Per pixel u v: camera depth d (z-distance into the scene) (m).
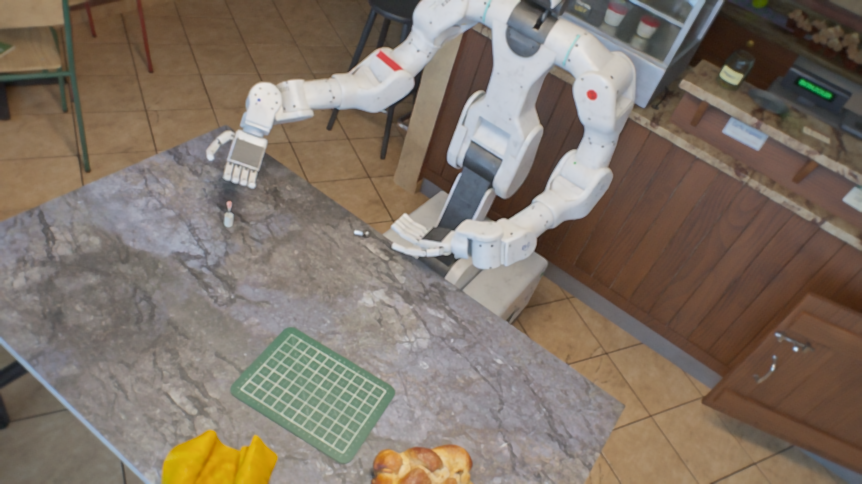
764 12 3.631
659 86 2.269
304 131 3.224
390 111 3.075
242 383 1.358
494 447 1.408
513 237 1.582
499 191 1.889
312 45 3.856
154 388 1.302
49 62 2.366
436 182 3.008
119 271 1.483
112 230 1.563
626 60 1.572
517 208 2.816
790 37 3.429
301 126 3.248
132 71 3.211
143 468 1.186
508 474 1.370
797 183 2.134
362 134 3.334
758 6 3.626
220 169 1.818
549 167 2.626
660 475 2.313
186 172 1.774
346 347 1.496
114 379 1.294
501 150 1.843
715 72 2.200
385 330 1.561
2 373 1.743
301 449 1.291
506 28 1.590
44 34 2.481
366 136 3.331
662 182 2.377
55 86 2.978
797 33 3.441
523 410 1.498
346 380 1.429
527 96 1.695
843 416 2.197
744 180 2.162
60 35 3.271
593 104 1.556
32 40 2.434
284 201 1.792
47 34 2.486
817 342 2.054
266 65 3.566
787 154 2.113
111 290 1.441
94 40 3.316
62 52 3.175
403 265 1.734
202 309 1.468
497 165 1.869
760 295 2.361
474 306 1.694
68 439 1.872
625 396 2.534
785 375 2.174
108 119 2.910
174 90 3.189
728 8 3.510
